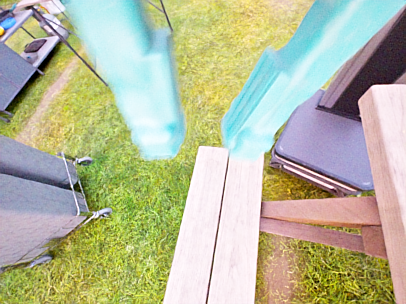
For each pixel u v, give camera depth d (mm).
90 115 1518
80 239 1042
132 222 1014
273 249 804
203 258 469
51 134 1527
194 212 527
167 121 58
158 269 877
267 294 722
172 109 53
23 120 1718
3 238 692
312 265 747
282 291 730
